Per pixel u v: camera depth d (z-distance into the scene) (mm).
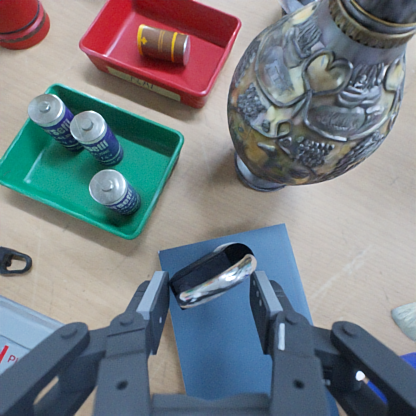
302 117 105
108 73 233
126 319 83
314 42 93
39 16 230
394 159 238
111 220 204
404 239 221
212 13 229
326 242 216
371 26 78
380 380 62
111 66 217
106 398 52
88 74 237
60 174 211
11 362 164
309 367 59
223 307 180
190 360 170
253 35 259
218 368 171
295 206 221
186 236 210
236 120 132
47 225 204
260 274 120
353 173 232
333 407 171
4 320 169
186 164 223
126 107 232
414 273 215
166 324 194
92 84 235
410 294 211
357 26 80
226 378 170
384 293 210
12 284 193
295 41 99
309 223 219
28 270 196
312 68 96
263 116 114
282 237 195
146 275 201
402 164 237
